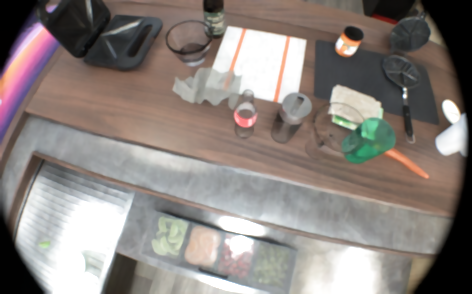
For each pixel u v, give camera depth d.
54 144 0.584
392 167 0.517
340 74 0.626
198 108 0.589
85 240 0.743
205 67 0.644
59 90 0.625
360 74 0.627
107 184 0.829
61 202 0.800
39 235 0.746
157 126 0.570
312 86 0.613
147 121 0.576
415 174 0.508
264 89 0.609
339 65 0.640
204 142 0.550
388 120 0.569
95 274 0.700
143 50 0.627
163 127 0.568
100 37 0.662
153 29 0.662
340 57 0.653
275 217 0.505
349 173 0.514
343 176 0.511
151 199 0.798
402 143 0.542
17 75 0.662
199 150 0.542
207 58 0.657
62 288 0.669
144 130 0.566
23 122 0.608
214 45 0.678
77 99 0.610
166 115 0.582
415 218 0.491
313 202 0.516
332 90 0.604
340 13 0.696
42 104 0.607
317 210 0.509
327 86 0.609
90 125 0.575
